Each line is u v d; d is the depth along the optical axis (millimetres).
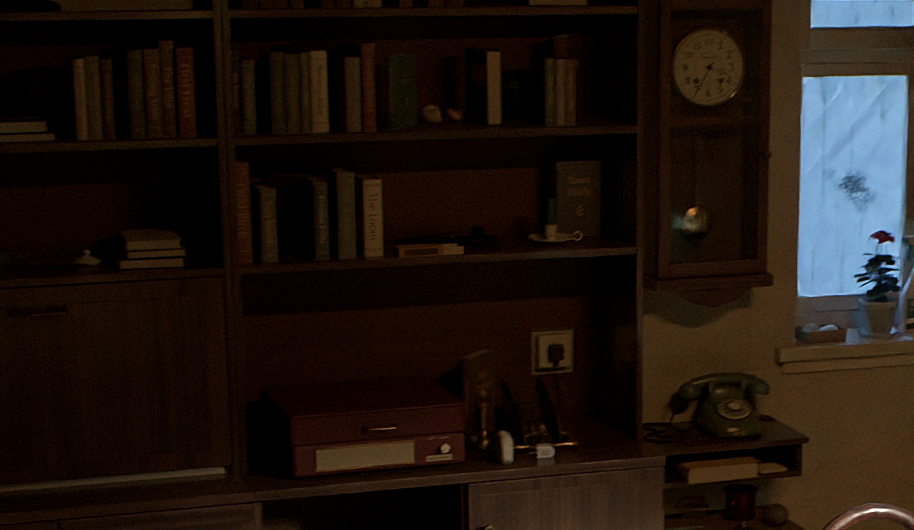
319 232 5072
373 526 5569
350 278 5390
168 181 5162
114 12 4736
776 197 5809
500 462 5218
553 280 5596
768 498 6019
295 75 4970
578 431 5544
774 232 5831
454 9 5024
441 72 5352
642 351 5409
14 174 5022
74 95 4813
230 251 4957
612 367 5580
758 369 5892
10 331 4809
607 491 5289
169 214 5181
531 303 5588
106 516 4836
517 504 5206
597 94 5506
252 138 4918
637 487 5317
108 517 4836
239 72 4923
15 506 4798
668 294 5757
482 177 5457
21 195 5039
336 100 5167
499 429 5552
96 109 4816
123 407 4946
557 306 5617
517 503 5206
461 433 5170
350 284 5393
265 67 4990
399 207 5394
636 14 5203
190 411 5008
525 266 5558
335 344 5415
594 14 5157
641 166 5290
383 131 5066
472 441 5361
